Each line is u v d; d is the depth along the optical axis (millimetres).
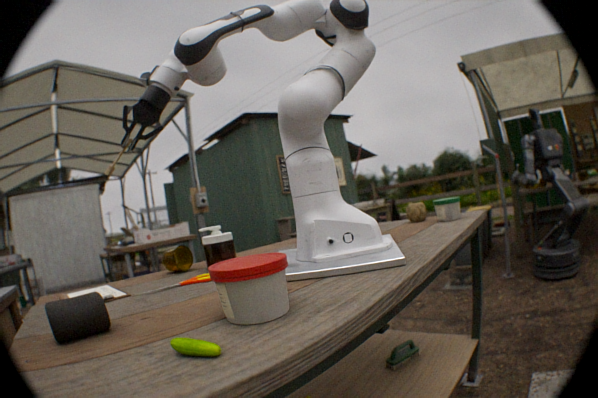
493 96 3764
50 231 4833
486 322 1470
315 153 641
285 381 238
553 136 1584
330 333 286
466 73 2172
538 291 1542
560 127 2911
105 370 215
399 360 949
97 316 314
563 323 1008
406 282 412
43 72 1551
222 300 352
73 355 239
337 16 606
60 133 2882
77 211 5399
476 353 957
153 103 617
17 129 2009
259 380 220
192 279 654
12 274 1636
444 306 1943
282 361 240
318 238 616
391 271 471
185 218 5685
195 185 2526
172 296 534
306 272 528
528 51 1555
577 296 1166
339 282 471
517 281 1881
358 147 5664
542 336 1022
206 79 643
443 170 12091
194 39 526
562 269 1476
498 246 3101
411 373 887
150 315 413
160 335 322
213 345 256
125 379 202
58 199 5054
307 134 654
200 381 207
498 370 960
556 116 2924
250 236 4102
